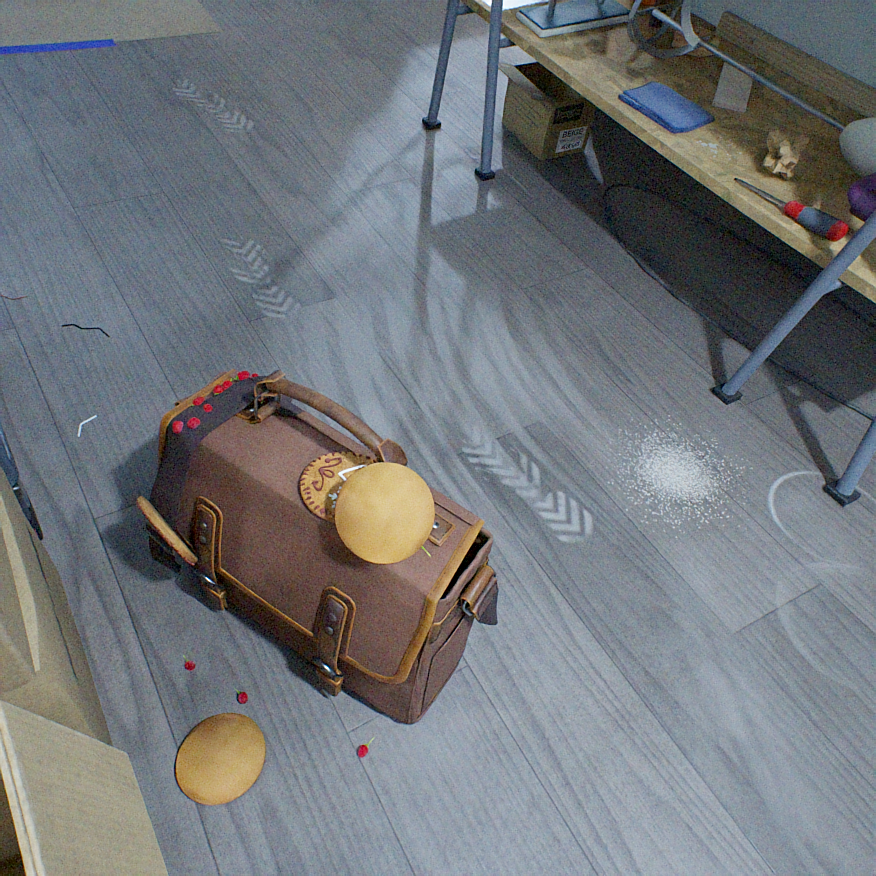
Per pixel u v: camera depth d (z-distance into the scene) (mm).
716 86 1543
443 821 900
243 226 1620
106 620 1023
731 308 1587
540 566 1135
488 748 957
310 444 846
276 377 801
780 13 1719
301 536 809
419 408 1325
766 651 1083
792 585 1158
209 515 870
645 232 1745
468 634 961
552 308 1540
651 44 1647
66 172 1674
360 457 830
